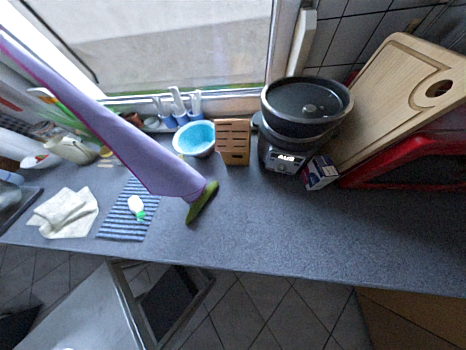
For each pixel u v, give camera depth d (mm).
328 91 338
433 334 460
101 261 1118
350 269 318
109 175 567
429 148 220
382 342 633
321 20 301
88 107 138
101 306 398
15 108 564
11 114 660
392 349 588
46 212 479
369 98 292
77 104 131
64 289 1034
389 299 603
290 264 335
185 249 379
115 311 388
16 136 583
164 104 548
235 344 792
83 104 134
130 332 361
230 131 358
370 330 696
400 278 301
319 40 331
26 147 606
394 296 583
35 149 631
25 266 1158
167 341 414
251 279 952
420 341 493
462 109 238
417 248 327
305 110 289
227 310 876
